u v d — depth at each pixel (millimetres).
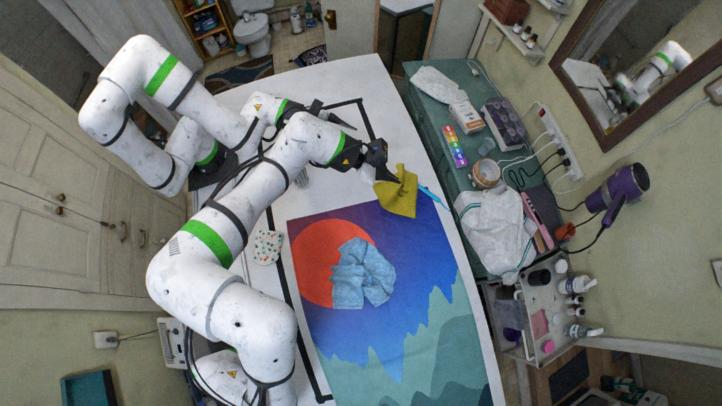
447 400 682
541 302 825
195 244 373
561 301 819
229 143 696
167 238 1404
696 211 292
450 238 899
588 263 750
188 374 1048
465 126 986
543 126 909
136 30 1106
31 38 661
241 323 304
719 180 230
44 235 463
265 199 570
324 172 986
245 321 304
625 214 551
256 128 739
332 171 988
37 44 713
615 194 477
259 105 747
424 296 826
